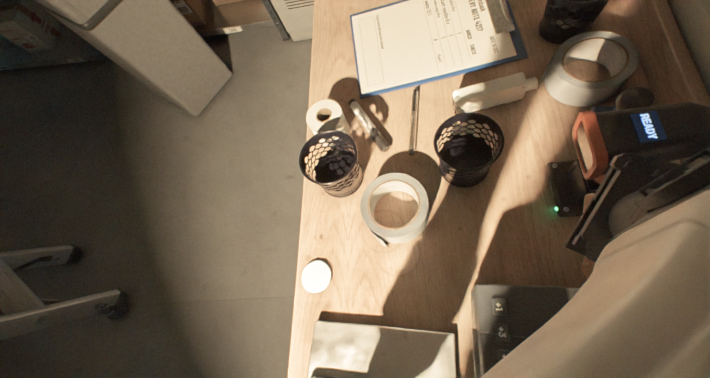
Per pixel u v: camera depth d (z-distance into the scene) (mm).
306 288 535
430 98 628
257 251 1571
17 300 1378
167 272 1626
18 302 1374
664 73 519
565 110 565
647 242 132
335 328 496
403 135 611
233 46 2126
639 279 109
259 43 2092
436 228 534
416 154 591
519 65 615
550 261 484
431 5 705
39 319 1359
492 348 373
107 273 1689
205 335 1474
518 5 664
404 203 561
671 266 108
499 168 550
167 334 1511
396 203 564
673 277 104
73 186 1942
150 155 1924
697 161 472
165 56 1672
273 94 1918
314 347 492
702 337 92
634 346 89
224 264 1581
